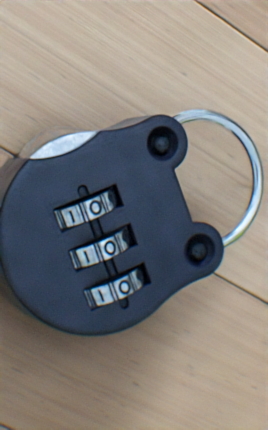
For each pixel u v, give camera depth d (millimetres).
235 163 180
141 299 156
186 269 160
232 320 177
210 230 162
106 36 172
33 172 151
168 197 160
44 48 168
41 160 152
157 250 158
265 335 180
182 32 179
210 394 174
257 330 179
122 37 174
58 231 152
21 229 149
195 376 173
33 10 167
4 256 148
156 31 176
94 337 166
